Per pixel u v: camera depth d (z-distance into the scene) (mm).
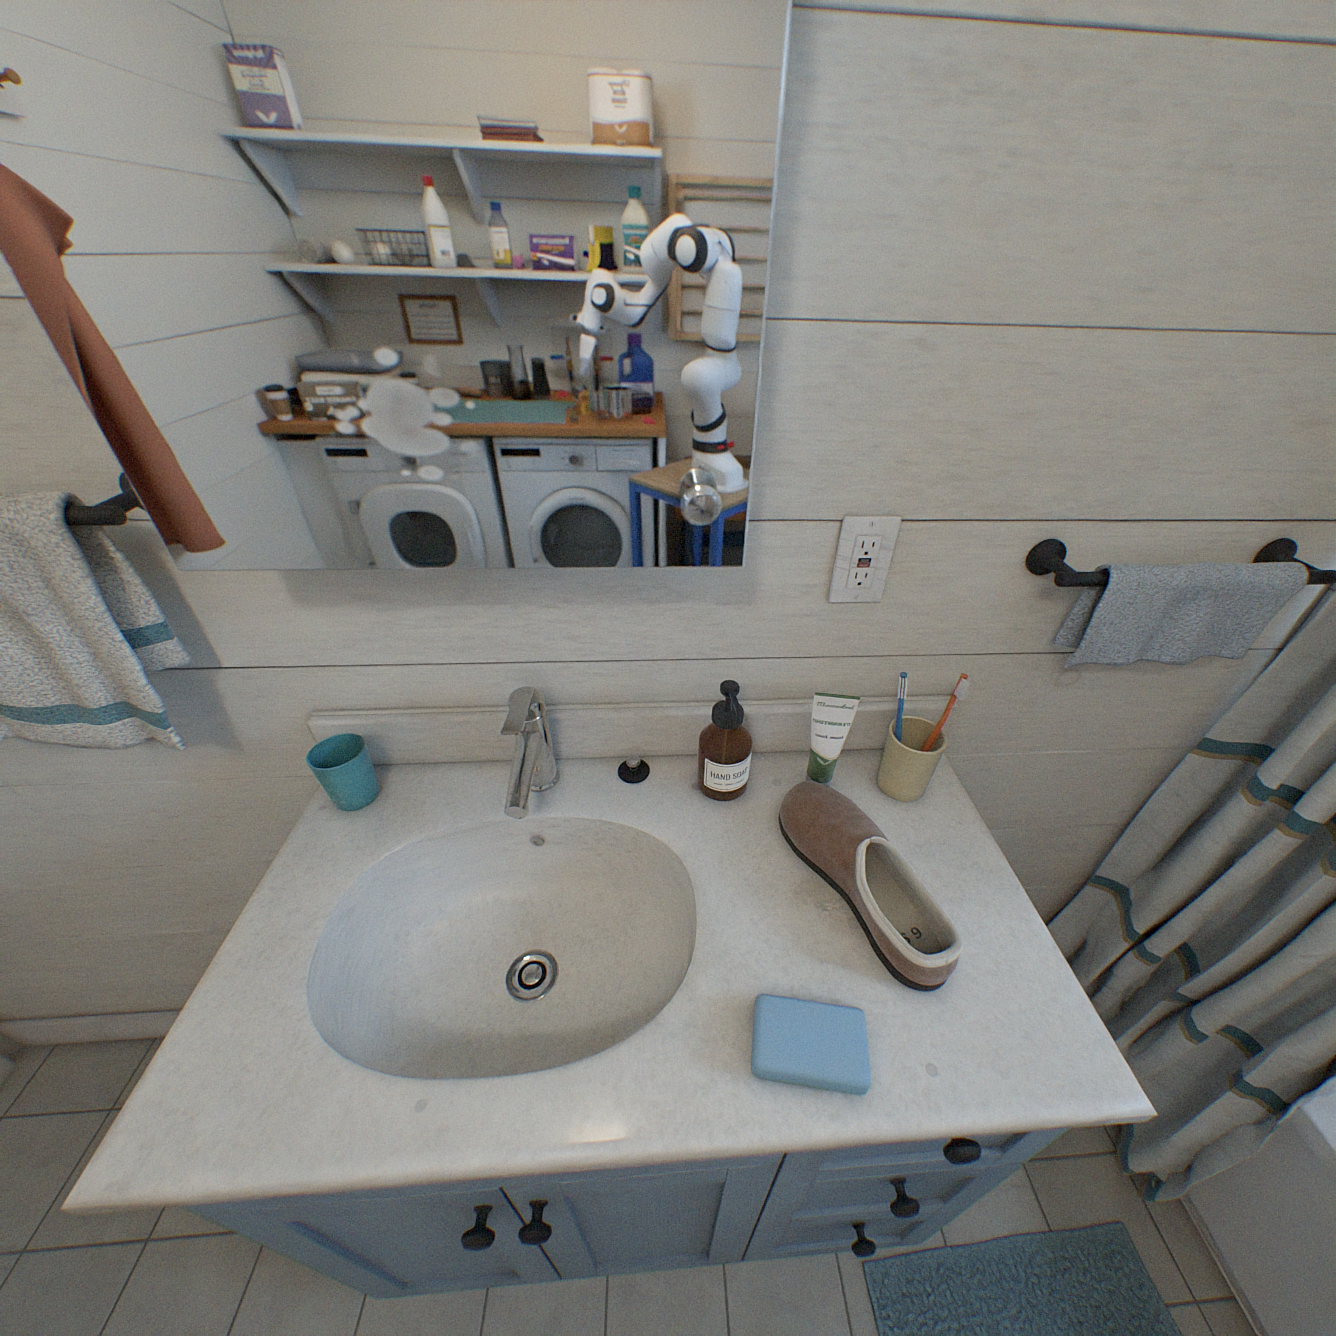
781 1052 509
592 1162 470
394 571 660
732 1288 975
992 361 573
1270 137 485
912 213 498
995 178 488
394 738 781
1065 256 525
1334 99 473
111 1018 1195
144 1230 1010
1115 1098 512
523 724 652
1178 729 922
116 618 599
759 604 723
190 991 1177
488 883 790
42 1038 1216
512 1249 744
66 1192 1047
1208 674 854
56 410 538
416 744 790
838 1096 507
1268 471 665
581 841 774
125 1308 937
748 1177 617
